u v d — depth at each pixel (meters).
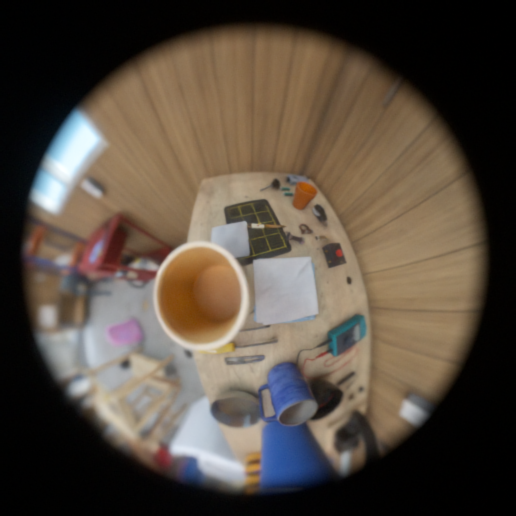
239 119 0.198
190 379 0.644
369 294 0.222
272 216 0.308
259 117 0.197
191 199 0.562
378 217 0.169
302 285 0.236
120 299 0.855
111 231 0.289
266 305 0.218
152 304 0.930
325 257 0.271
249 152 0.355
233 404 0.115
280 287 0.233
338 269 0.262
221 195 0.341
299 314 0.212
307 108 0.142
